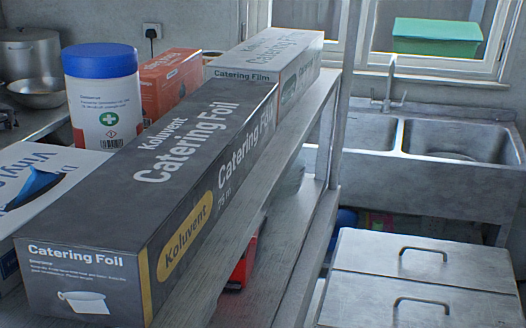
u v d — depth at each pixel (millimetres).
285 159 759
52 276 431
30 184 515
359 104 2820
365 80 2783
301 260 1034
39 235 416
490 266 1220
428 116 2734
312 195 1223
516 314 1076
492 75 2689
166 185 497
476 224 2981
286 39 1019
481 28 4785
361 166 2329
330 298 1102
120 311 436
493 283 1164
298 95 982
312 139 2871
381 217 3044
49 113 2575
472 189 2276
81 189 485
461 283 1161
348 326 1029
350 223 2881
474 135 2685
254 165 738
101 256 409
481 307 1091
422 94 2759
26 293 447
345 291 1124
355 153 2298
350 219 2884
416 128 2729
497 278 1181
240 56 891
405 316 1060
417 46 4066
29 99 2528
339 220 2920
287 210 1159
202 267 526
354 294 1116
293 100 951
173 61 884
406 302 1098
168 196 479
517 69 2603
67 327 446
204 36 2843
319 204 1234
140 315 434
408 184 2326
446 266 1215
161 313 464
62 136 3354
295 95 959
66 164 593
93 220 438
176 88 878
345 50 1130
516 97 2670
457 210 2340
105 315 442
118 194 479
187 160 548
